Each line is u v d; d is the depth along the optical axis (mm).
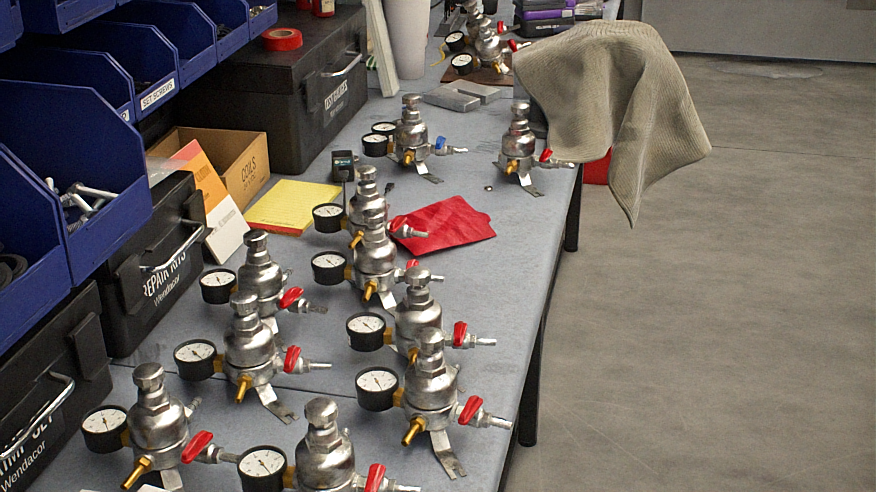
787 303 2717
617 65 1581
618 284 2814
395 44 1880
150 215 927
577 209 2913
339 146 1617
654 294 2763
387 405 952
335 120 1637
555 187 1470
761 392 2357
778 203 3282
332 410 807
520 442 2186
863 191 3363
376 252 1136
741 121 3959
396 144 1507
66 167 926
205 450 877
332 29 1592
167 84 1111
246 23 1307
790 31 4572
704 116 4011
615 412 2291
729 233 3091
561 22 2167
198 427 971
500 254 1285
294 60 1446
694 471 2109
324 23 1624
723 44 4670
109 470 916
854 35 4516
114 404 1005
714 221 3166
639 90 1562
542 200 1430
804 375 2417
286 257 1281
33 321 761
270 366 995
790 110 4068
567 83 1596
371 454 934
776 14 4550
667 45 4732
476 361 1070
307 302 1102
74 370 945
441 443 938
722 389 2368
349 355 1081
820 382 2391
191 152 1275
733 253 2975
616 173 1603
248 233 1086
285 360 972
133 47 1127
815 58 4606
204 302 1182
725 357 2487
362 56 1709
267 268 1097
